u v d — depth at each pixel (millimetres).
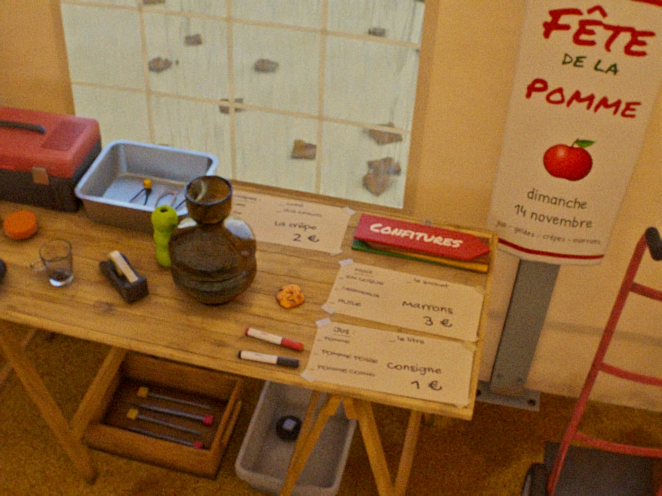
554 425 2751
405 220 2294
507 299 2617
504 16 2033
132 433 2477
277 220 2266
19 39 2371
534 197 2240
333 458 2617
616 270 2460
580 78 1996
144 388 2747
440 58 2143
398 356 1939
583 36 1924
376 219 2234
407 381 1886
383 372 1902
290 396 2737
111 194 2314
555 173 2179
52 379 2780
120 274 2034
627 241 2384
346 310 2037
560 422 2760
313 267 2142
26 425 2631
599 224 2268
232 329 1974
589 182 2174
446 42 2110
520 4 2003
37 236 2174
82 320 1967
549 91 2039
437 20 2075
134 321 1975
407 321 2020
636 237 2369
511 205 2288
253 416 2565
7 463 2517
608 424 2759
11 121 2214
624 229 2359
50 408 2297
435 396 1857
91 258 2124
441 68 2161
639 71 1951
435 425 2734
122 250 2151
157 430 2645
